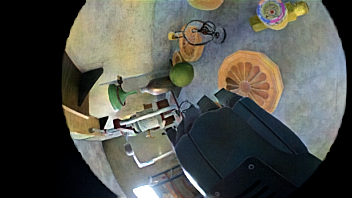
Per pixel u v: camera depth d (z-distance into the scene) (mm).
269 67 88
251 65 119
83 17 87
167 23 299
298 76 75
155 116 489
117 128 314
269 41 96
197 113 92
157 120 463
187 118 84
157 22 274
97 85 318
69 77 116
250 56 107
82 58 170
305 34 56
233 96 67
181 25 281
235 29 132
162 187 1068
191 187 1233
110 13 151
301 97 75
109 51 251
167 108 499
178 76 230
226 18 139
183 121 106
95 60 227
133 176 1195
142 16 233
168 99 796
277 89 85
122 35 242
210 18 169
